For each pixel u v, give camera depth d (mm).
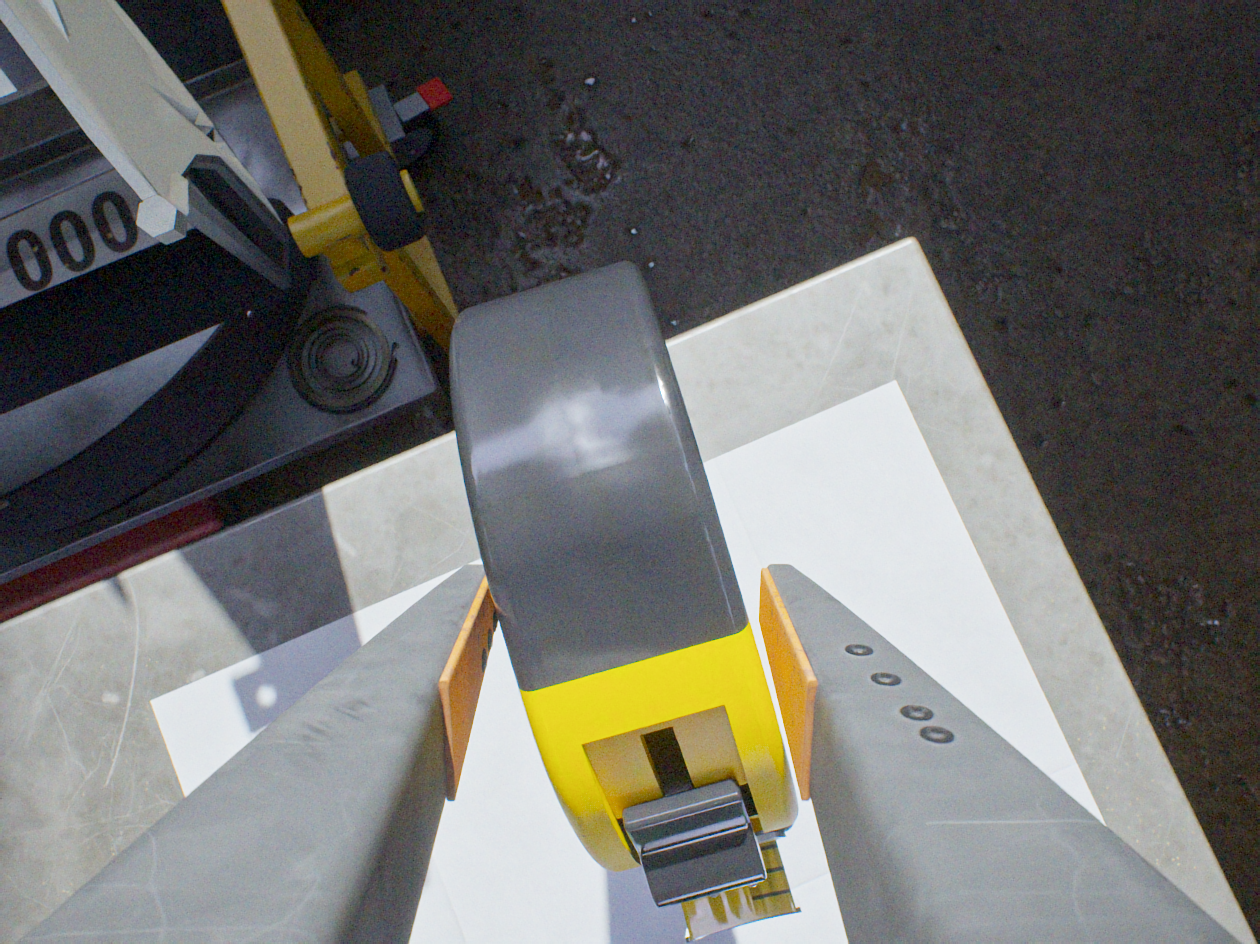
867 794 99
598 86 1281
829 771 115
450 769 127
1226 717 1180
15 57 230
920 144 1265
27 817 359
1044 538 364
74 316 536
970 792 95
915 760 102
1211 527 1205
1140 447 1217
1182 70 1269
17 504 780
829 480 367
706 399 372
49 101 1291
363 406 931
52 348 538
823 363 373
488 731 359
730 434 370
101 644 366
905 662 126
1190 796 1171
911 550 363
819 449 368
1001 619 360
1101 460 1216
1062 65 1273
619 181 1266
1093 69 1272
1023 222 1251
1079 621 361
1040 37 1277
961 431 369
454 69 1287
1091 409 1223
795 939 349
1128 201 1252
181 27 1175
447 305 1082
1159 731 1180
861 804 100
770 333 374
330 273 950
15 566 893
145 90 271
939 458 367
